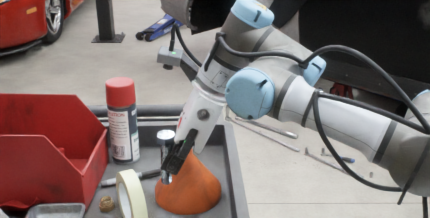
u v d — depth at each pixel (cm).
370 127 53.5
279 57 61.9
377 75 252.2
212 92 73.1
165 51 72.1
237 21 67.5
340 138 55.4
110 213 92.9
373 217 216.3
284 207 222.8
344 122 54.4
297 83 56.9
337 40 260.8
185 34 493.9
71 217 91.2
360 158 264.5
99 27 463.9
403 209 222.0
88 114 105.9
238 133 291.1
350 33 253.0
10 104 105.3
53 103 105.0
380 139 52.3
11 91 349.9
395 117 50.8
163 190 94.6
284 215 217.2
